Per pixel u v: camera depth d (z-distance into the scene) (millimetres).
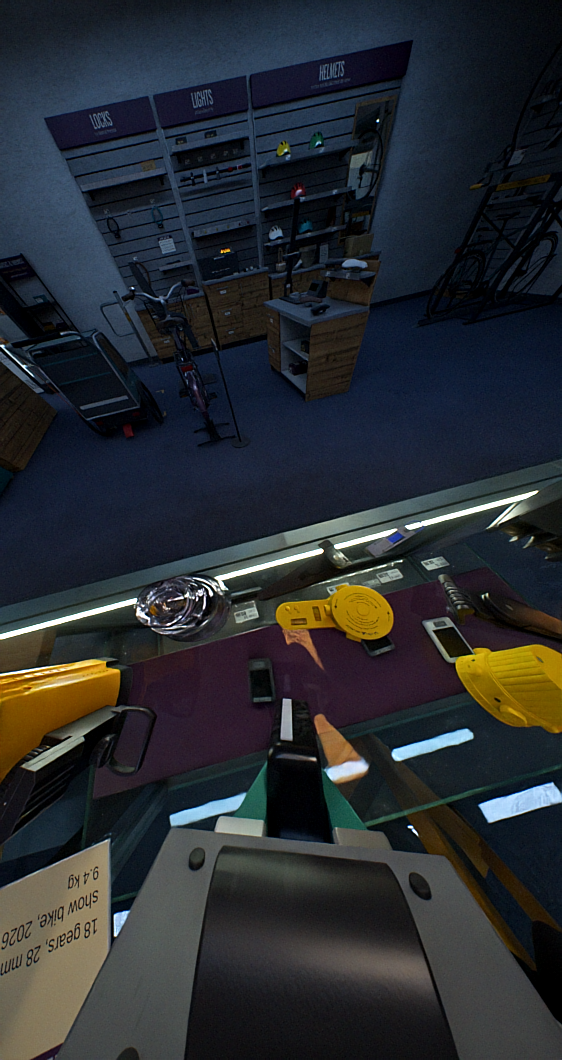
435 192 3009
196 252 2948
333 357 1967
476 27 2145
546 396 1821
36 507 1872
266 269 3002
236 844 81
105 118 2081
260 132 2331
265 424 2160
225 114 2206
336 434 1905
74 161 2231
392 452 1673
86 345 3540
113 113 2070
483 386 2035
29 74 1880
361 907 55
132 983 51
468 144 2730
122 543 1502
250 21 1903
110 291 3089
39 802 108
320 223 2986
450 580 211
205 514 1557
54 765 116
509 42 2246
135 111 2085
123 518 1646
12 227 2482
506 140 2772
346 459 1697
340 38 2045
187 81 2048
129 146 2237
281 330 2260
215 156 2388
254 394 2589
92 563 1436
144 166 2288
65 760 121
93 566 1420
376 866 63
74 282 2939
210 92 2091
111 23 1796
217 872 61
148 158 2309
